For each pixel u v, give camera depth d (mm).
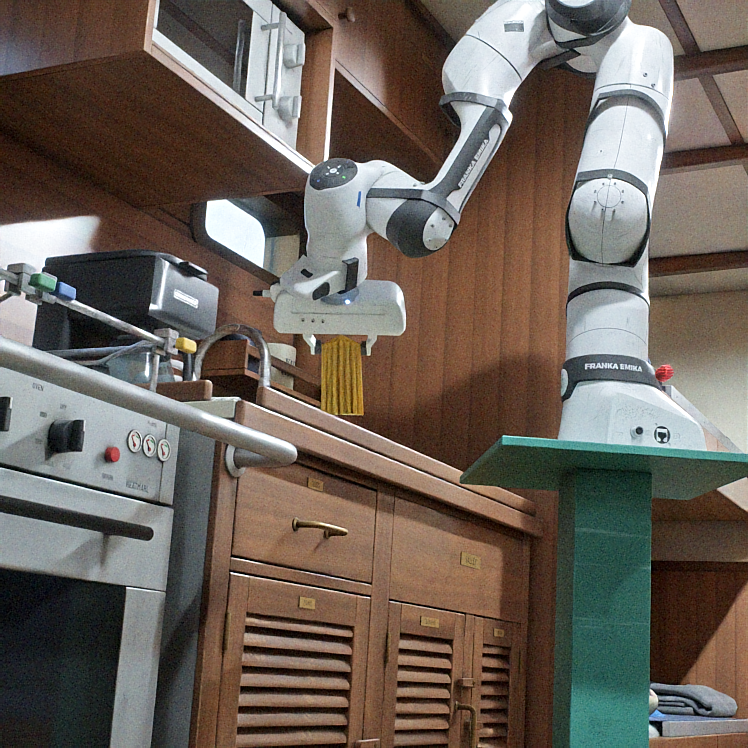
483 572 2306
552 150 2742
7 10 1897
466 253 2773
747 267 4245
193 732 1486
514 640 2432
